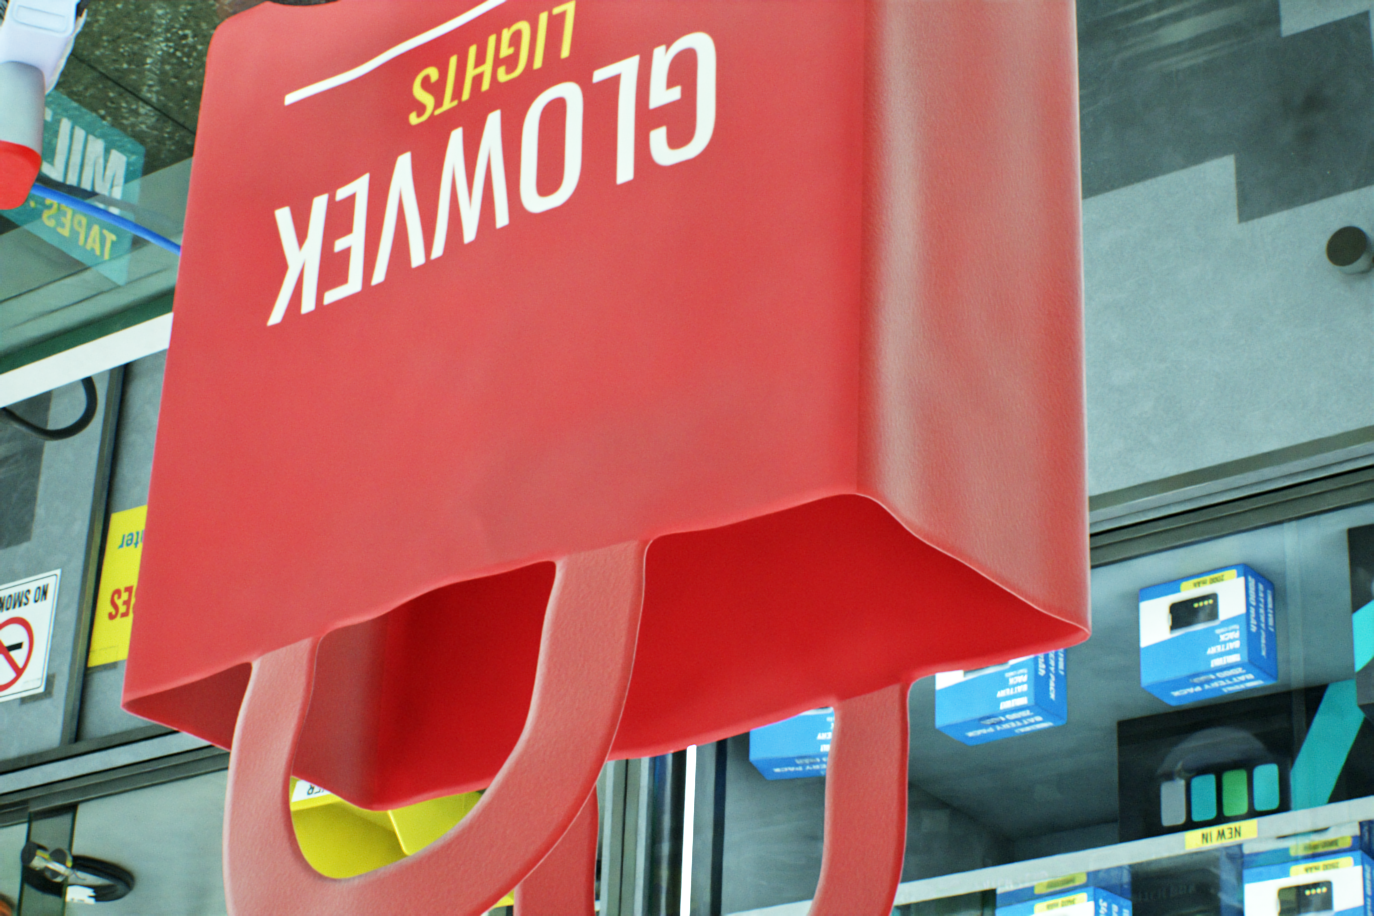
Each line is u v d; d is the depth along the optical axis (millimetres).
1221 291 2005
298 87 840
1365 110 1991
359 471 760
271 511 777
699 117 723
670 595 819
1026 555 704
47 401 2792
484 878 649
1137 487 1985
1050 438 726
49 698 2620
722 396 687
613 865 2151
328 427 775
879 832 736
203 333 820
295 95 839
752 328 689
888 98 700
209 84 869
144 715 794
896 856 729
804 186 693
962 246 715
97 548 2670
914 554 762
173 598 787
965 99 735
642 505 683
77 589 2655
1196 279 2022
